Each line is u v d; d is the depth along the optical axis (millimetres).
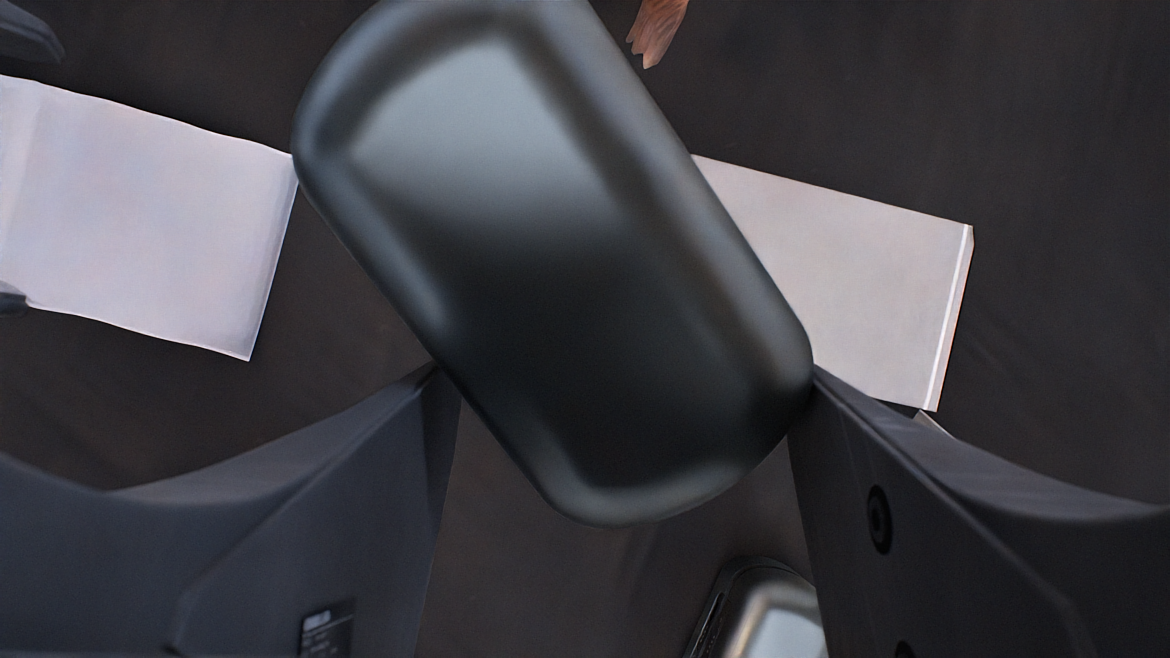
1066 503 77
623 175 116
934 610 88
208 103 410
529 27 111
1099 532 60
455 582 426
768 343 123
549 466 128
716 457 126
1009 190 456
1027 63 456
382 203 117
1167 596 53
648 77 434
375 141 115
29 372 403
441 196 116
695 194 121
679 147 122
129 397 408
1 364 401
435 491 141
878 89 447
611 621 435
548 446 126
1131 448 465
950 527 83
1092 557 61
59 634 52
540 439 126
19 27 118
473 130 114
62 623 53
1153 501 467
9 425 402
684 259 119
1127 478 465
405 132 114
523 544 429
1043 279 459
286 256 415
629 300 120
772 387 123
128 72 406
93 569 55
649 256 118
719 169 438
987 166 454
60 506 52
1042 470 460
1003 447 457
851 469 114
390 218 117
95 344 406
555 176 115
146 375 408
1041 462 460
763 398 123
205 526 69
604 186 115
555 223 117
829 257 445
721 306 120
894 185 449
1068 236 460
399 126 114
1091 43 460
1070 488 84
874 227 448
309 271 416
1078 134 460
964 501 82
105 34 405
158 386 409
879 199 448
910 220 450
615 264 118
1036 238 458
